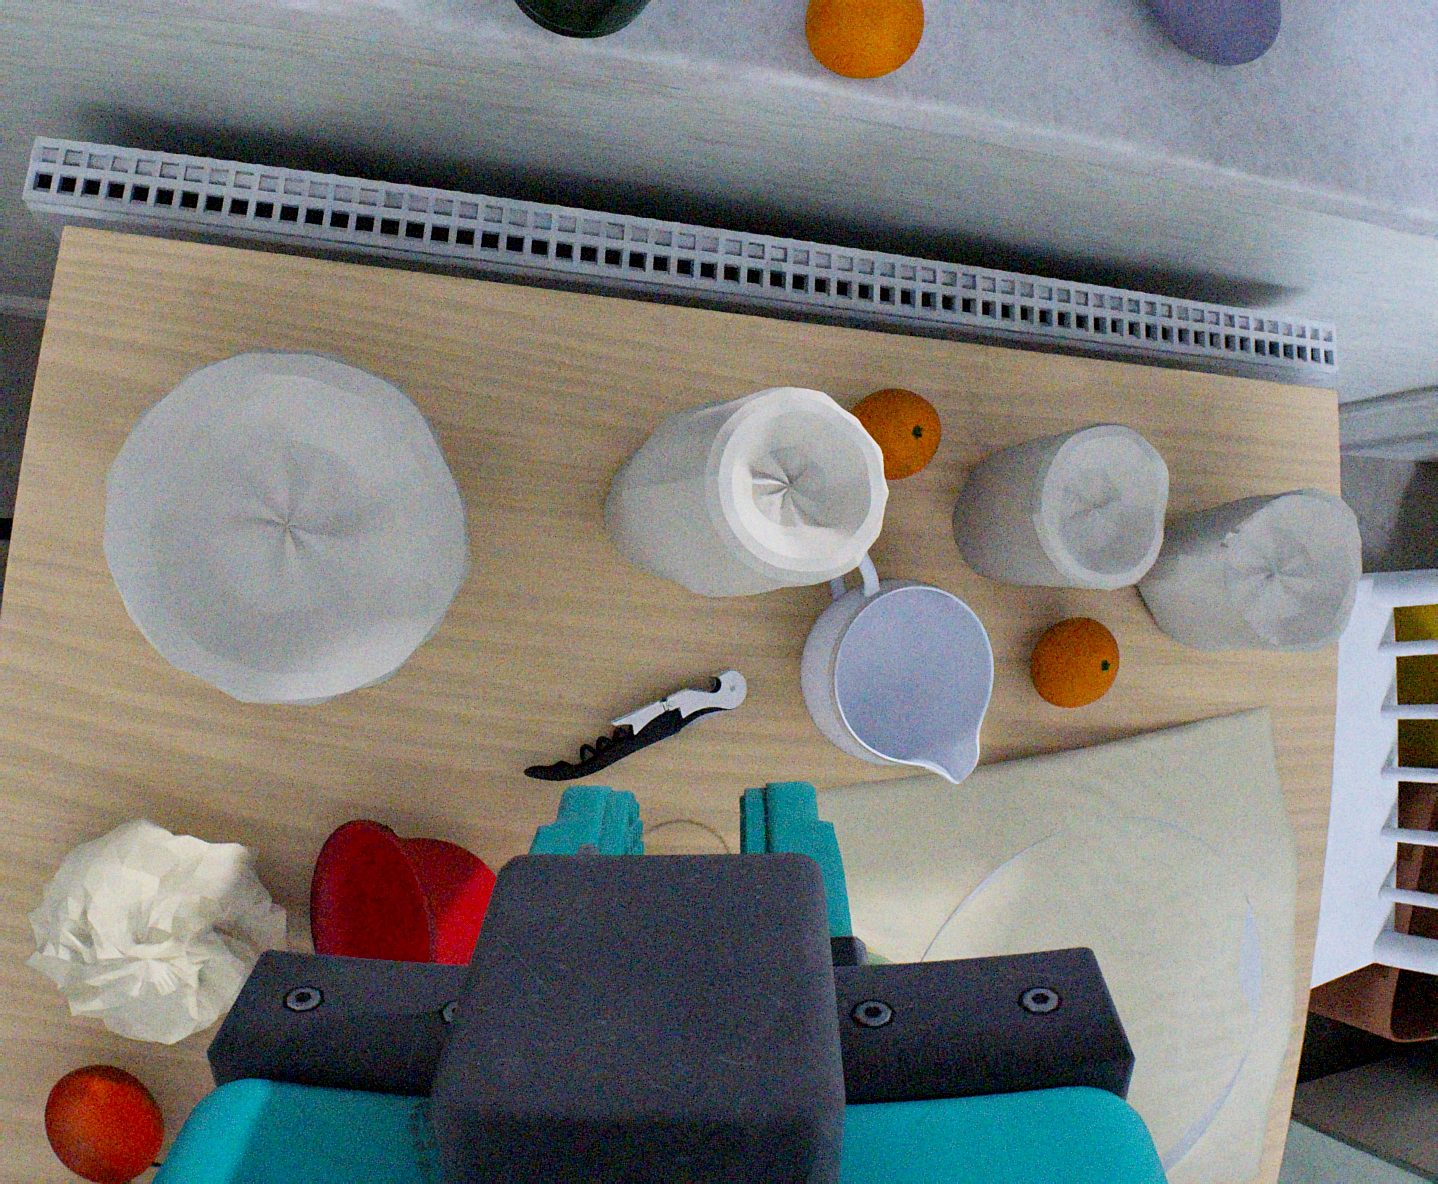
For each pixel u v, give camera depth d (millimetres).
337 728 556
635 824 176
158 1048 498
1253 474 677
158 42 585
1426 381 1049
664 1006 86
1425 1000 1055
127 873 470
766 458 450
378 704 562
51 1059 487
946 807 589
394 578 516
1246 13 491
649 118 628
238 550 515
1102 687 577
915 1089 96
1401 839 900
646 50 491
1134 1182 77
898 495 634
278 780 545
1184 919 577
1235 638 585
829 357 647
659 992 87
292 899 530
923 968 113
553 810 563
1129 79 533
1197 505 665
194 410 515
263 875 531
